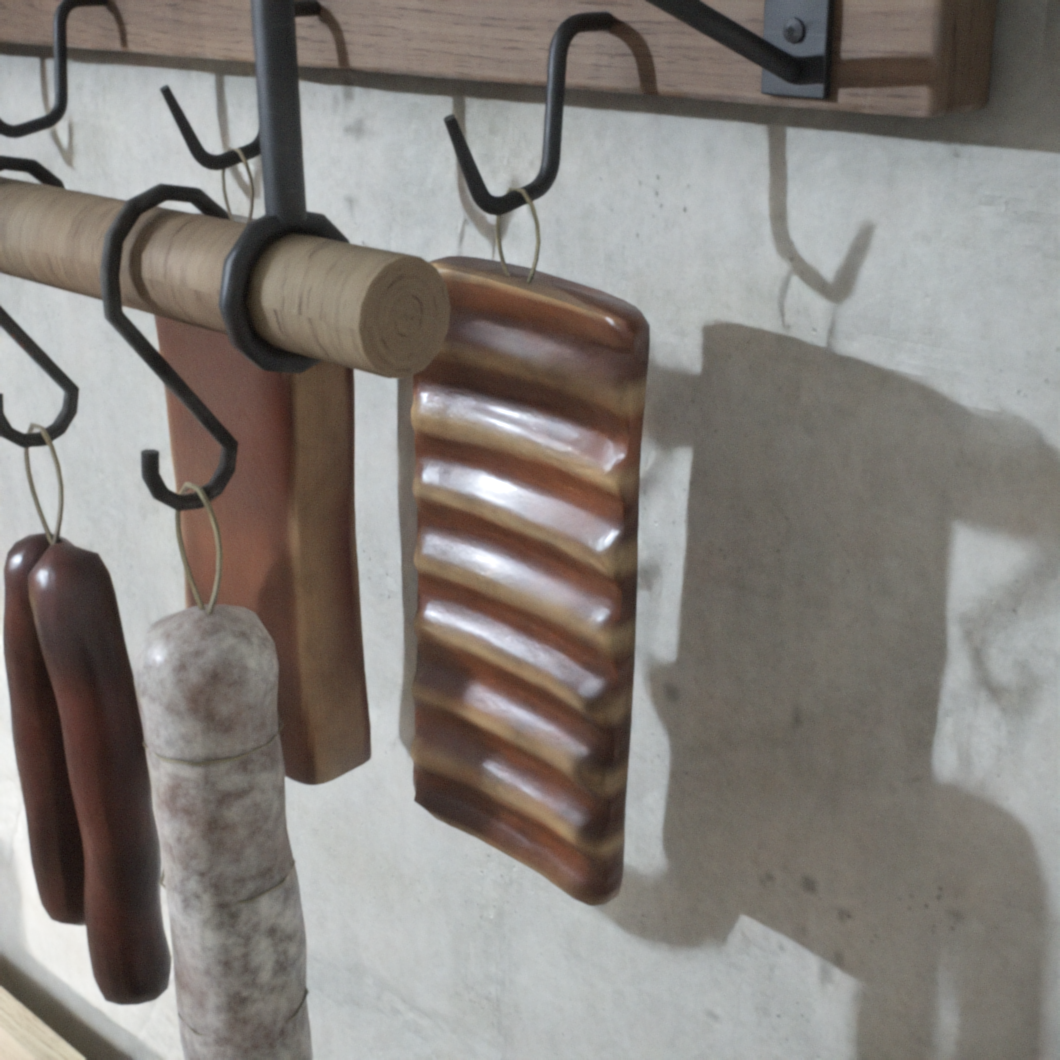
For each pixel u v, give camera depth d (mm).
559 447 672
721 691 797
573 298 649
